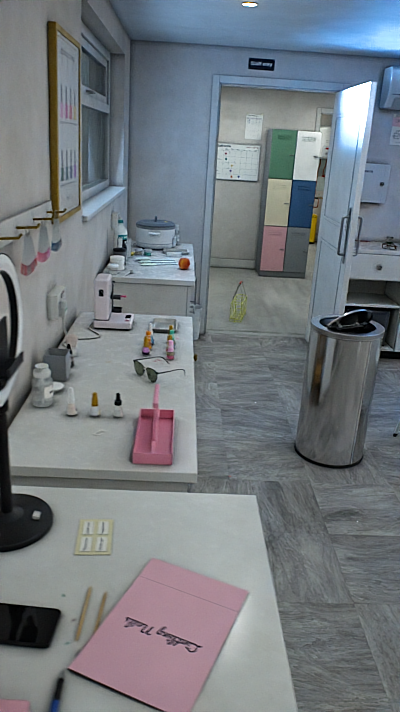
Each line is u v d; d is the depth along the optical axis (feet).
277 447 10.886
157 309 10.762
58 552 3.420
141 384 6.161
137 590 3.142
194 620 2.975
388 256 14.768
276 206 23.905
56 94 6.217
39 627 2.850
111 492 4.033
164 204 15.707
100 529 3.635
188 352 7.173
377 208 15.861
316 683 6.097
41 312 6.411
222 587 3.212
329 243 14.780
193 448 4.945
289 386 13.688
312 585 7.487
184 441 5.050
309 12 10.264
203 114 14.955
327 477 9.989
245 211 25.458
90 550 3.443
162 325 8.127
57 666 2.679
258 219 25.587
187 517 3.815
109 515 3.786
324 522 8.776
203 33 12.930
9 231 4.888
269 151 23.517
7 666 2.661
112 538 3.570
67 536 3.562
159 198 15.650
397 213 15.918
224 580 3.282
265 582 3.285
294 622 6.880
